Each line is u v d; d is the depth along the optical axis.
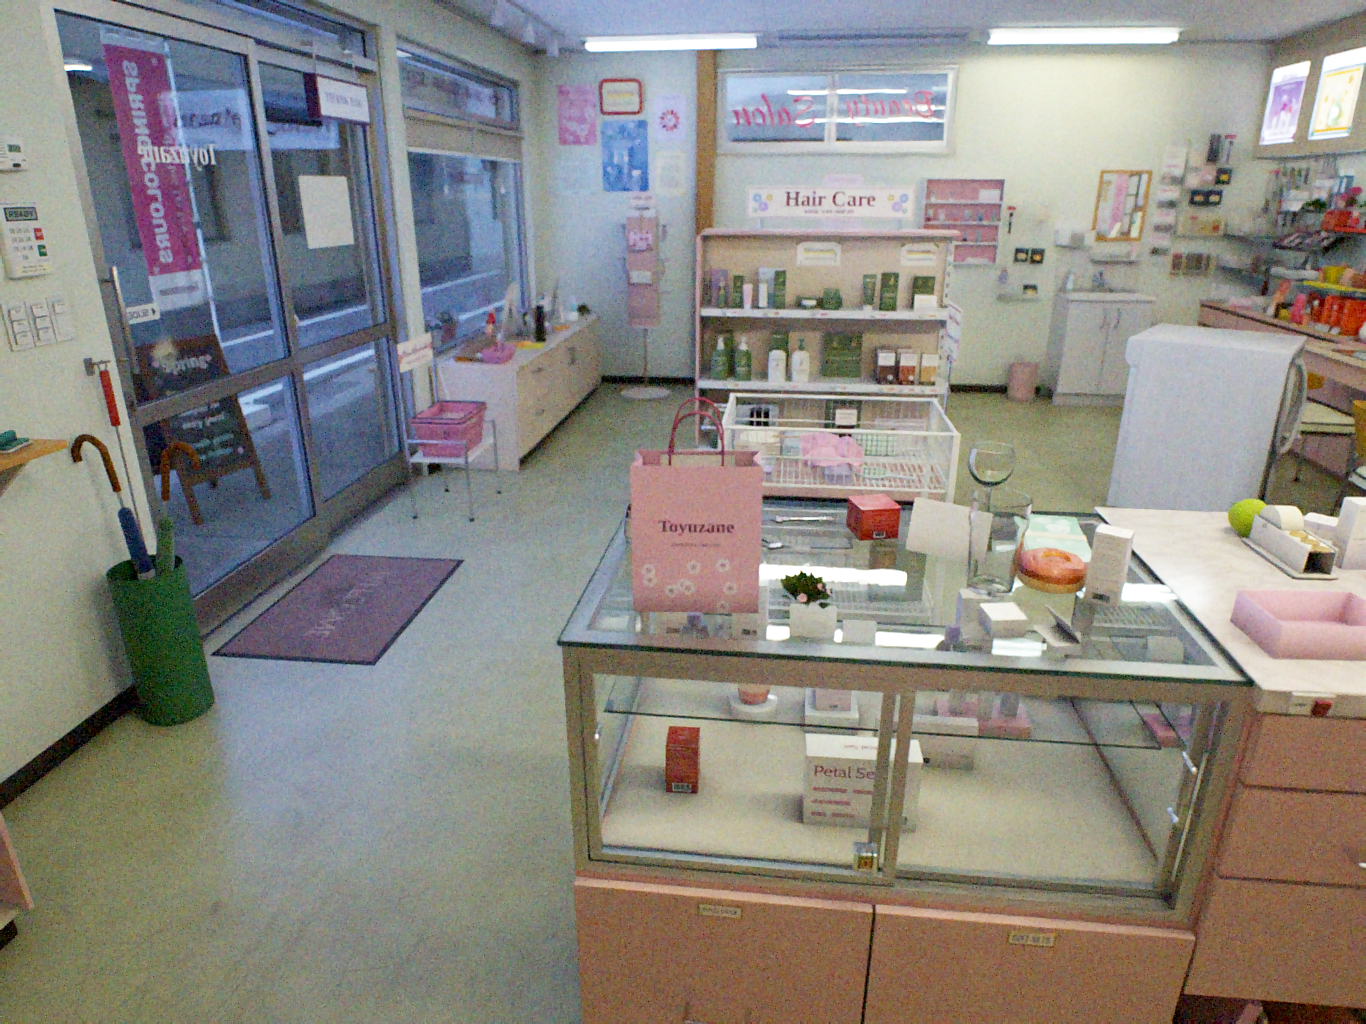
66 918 1.873
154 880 1.983
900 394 4.409
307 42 3.460
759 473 1.170
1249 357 3.639
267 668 2.885
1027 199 6.322
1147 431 3.978
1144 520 1.593
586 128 6.534
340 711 2.646
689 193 6.607
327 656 2.951
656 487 1.183
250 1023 1.638
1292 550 1.367
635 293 6.407
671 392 6.865
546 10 4.991
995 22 5.320
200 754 2.438
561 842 2.111
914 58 6.095
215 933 1.841
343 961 1.776
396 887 1.970
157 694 2.526
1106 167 6.180
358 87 3.803
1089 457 5.173
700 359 4.329
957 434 2.658
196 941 1.820
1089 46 5.929
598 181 6.660
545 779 2.339
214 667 2.890
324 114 3.540
